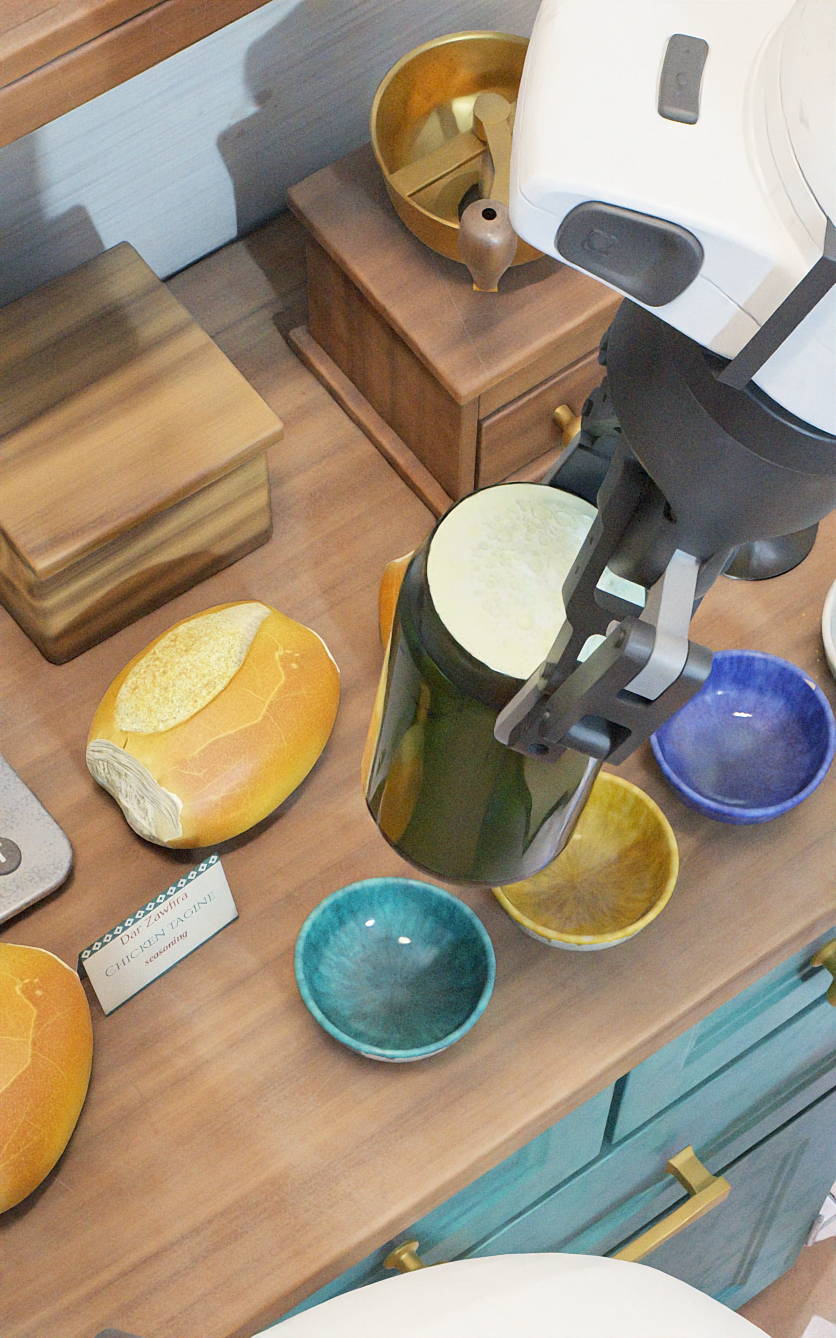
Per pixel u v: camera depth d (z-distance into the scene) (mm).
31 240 1109
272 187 1186
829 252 523
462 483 1125
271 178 1181
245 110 1136
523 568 709
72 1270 1004
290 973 1060
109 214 1128
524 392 1104
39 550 1022
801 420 584
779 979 1210
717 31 547
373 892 1041
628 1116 1204
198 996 1052
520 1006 1064
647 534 635
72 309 1064
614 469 647
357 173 1090
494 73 1072
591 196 533
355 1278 1135
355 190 1087
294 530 1139
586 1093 1068
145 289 1071
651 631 626
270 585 1127
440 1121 1042
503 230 968
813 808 1111
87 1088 1033
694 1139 1359
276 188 1189
